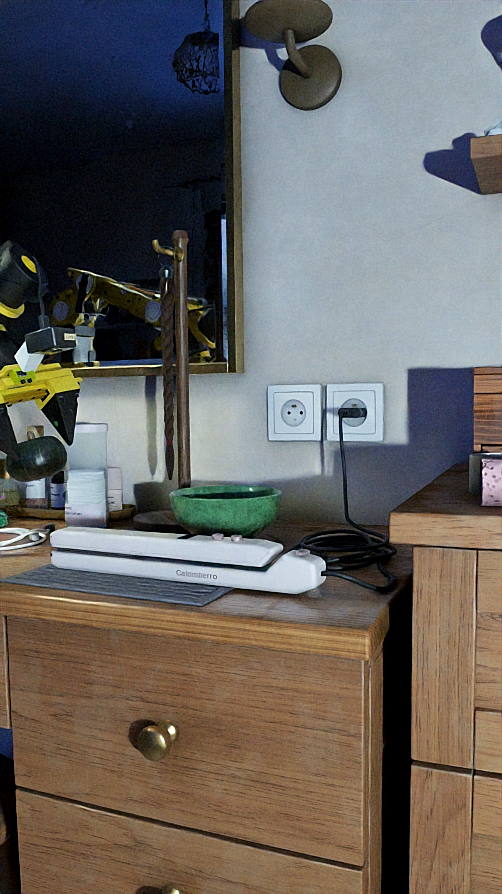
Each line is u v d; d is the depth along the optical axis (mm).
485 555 546
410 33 967
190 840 643
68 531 754
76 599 653
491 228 944
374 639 565
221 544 675
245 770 617
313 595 656
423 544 549
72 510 987
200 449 1125
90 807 685
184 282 1016
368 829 601
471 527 534
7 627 707
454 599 556
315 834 596
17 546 884
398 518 554
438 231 970
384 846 660
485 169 835
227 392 1102
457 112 951
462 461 977
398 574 730
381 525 1025
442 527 542
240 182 1066
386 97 984
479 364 961
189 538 698
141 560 717
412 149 976
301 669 592
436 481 762
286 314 1059
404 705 744
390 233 995
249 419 1091
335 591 668
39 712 698
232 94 1036
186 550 690
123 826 669
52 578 719
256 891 621
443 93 956
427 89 963
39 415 1237
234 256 1050
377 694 618
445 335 975
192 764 637
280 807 607
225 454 1110
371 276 1008
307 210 1037
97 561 736
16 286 840
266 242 1064
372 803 607
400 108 978
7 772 943
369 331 1014
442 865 572
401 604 673
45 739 697
